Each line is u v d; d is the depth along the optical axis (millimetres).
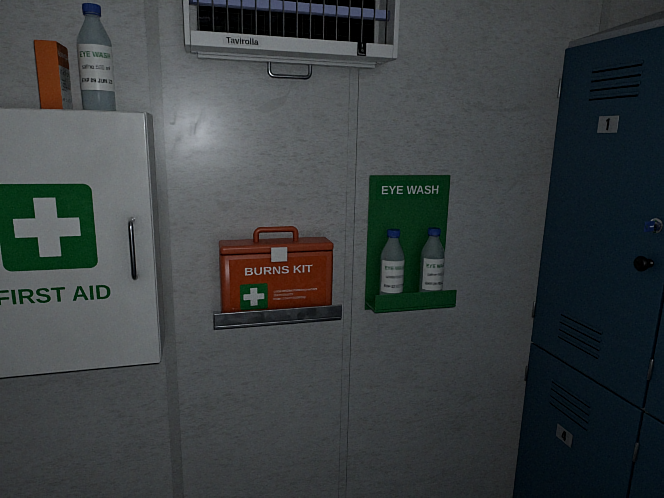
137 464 1306
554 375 1396
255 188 1228
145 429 1291
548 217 1395
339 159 1268
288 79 1192
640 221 1105
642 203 1098
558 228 1358
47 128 938
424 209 1358
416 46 1256
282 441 1405
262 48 1057
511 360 1557
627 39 1119
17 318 997
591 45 1221
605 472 1230
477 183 1388
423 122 1306
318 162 1256
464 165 1365
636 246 1118
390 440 1503
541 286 1435
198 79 1139
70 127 947
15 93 1051
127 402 1262
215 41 1030
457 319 1470
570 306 1325
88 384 1226
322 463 1457
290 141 1225
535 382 1478
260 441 1387
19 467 1227
